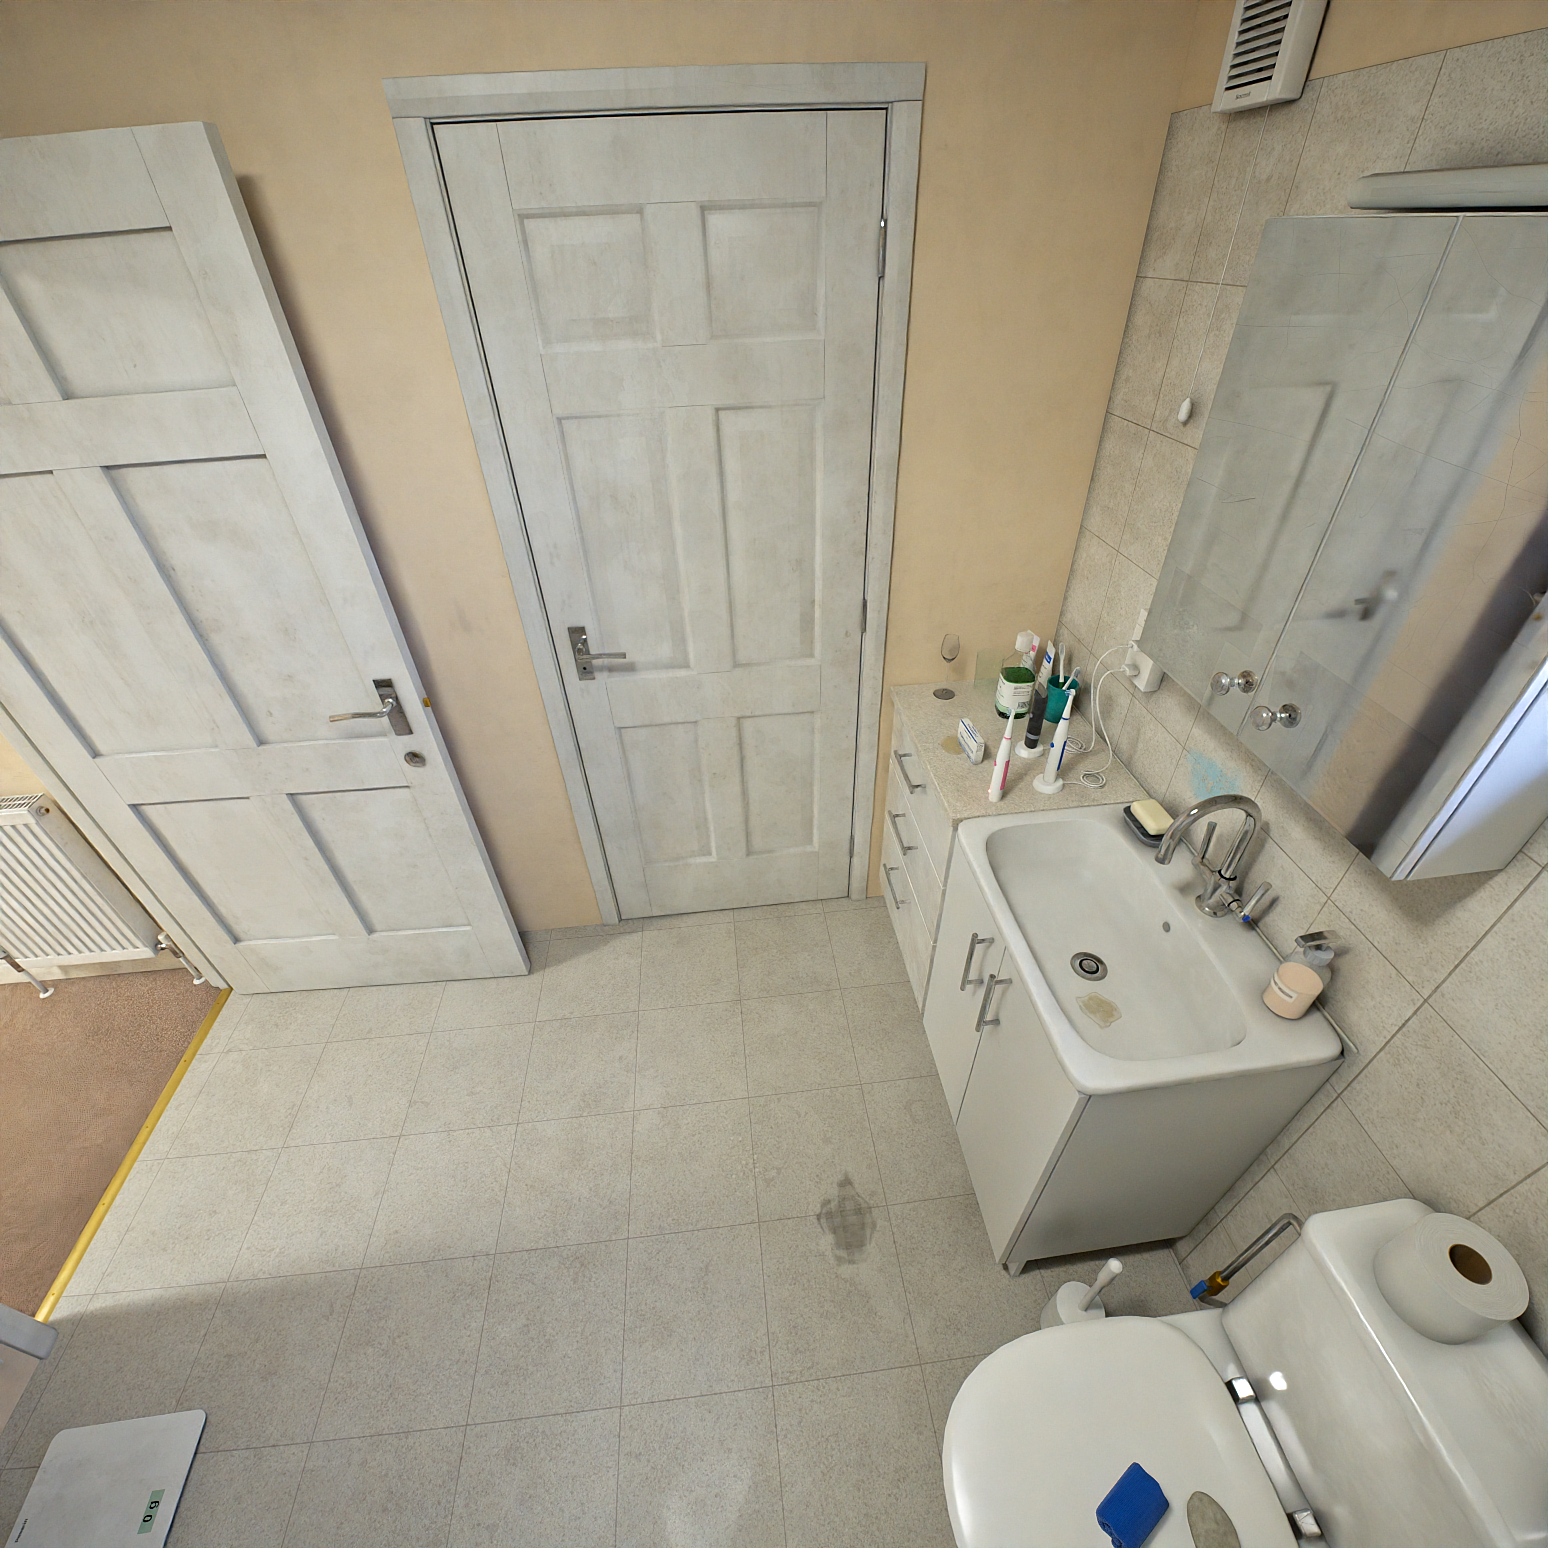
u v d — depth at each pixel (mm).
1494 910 815
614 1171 1723
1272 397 891
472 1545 1209
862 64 1134
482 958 2126
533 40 1085
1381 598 769
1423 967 911
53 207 1008
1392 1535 795
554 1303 1505
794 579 1697
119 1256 1585
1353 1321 831
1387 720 776
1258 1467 941
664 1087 1894
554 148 1171
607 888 2242
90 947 2053
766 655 1820
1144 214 1312
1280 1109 1131
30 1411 1356
